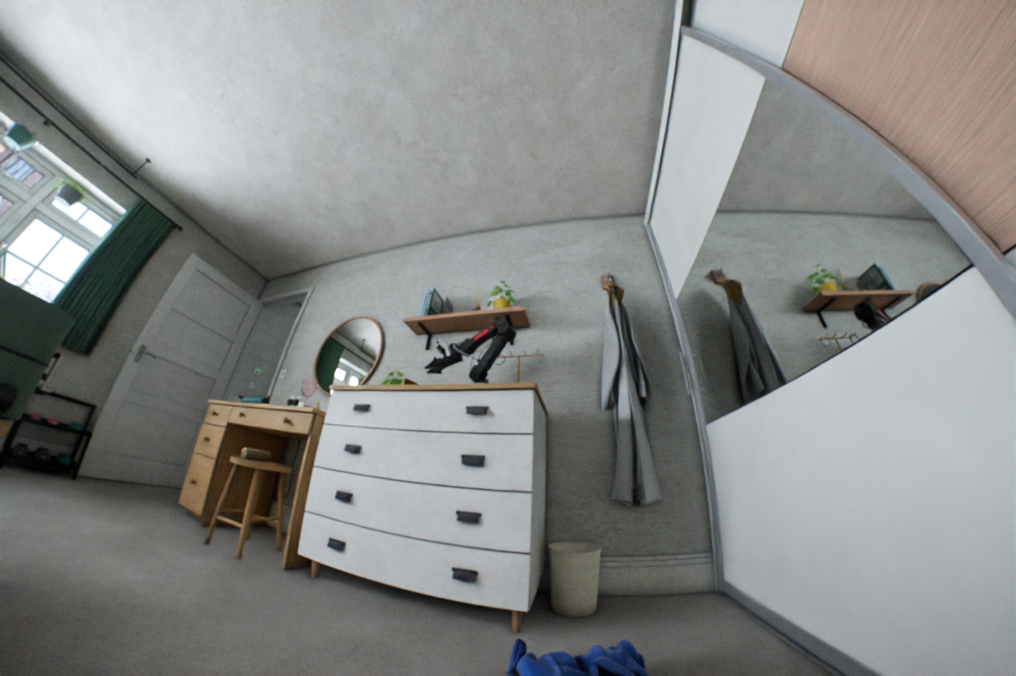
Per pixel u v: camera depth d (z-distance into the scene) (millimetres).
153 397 1534
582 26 974
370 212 2051
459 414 1054
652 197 1646
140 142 1189
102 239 1196
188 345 1853
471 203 1994
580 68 1153
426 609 832
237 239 2203
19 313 190
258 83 1096
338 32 958
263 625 518
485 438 992
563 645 647
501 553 803
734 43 620
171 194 1633
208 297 2035
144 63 803
